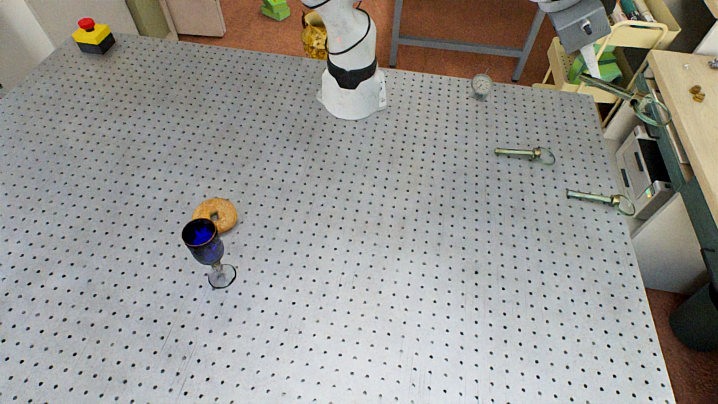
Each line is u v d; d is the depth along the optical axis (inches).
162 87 43.85
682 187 51.49
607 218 35.06
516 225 34.32
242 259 31.60
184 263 31.25
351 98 39.93
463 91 44.85
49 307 28.89
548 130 41.49
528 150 38.67
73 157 37.34
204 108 41.88
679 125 53.88
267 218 33.97
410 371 27.01
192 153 38.09
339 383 26.43
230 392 25.92
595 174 38.07
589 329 29.43
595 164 38.83
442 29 118.77
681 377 62.17
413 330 28.67
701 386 61.49
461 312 29.57
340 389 26.22
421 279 31.05
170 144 38.69
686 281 67.44
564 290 30.88
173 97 42.75
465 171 37.80
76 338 27.66
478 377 26.93
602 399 26.37
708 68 60.77
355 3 126.14
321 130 40.48
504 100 44.13
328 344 27.90
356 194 35.78
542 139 40.67
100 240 32.24
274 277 30.77
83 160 37.16
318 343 27.92
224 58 47.11
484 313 29.58
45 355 26.95
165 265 31.10
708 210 46.68
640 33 65.77
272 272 31.02
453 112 42.71
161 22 103.83
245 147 38.76
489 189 36.59
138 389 25.88
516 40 116.44
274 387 26.17
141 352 27.23
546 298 30.44
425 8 125.63
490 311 29.89
